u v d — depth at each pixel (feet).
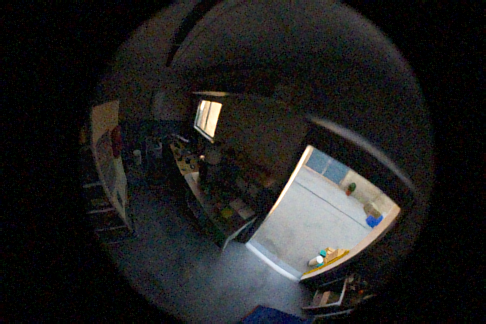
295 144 3.266
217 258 3.772
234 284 2.683
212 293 1.856
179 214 5.085
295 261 4.581
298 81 2.849
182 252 3.191
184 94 7.598
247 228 4.816
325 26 0.559
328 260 4.146
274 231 6.648
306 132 2.825
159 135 7.568
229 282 2.720
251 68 3.819
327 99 1.663
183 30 0.850
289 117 3.263
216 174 5.113
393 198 1.207
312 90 1.806
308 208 10.337
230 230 3.210
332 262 2.661
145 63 2.275
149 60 2.176
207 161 4.650
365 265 1.326
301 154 2.993
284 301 1.941
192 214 5.577
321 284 2.462
